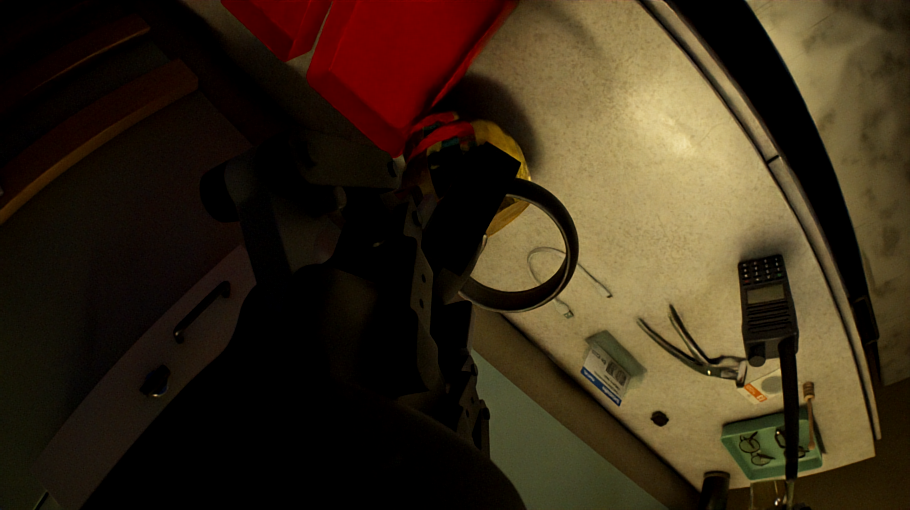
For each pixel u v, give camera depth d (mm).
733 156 331
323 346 62
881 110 293
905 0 190
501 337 643
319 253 508
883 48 248
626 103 357
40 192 312
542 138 427
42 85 325
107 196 370
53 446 196
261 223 69
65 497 183
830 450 474
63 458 198
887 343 444
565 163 433
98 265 339
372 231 124
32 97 318
